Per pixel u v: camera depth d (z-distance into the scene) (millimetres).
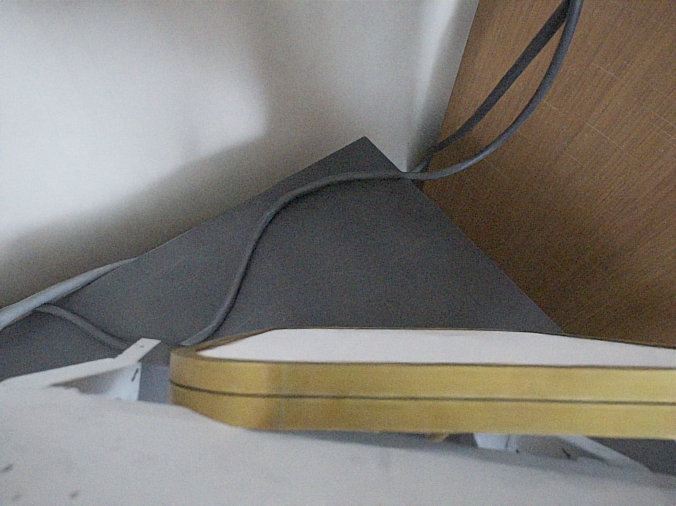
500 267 389
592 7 214
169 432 57
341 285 212
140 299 209
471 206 378
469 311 205
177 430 58
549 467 62
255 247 223
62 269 266
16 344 198
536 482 58
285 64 251
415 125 392
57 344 198
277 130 288
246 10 213
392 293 209
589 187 267
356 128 340
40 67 178
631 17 202
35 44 171
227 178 294
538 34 200
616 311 301
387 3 264
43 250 247
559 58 191
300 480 51
